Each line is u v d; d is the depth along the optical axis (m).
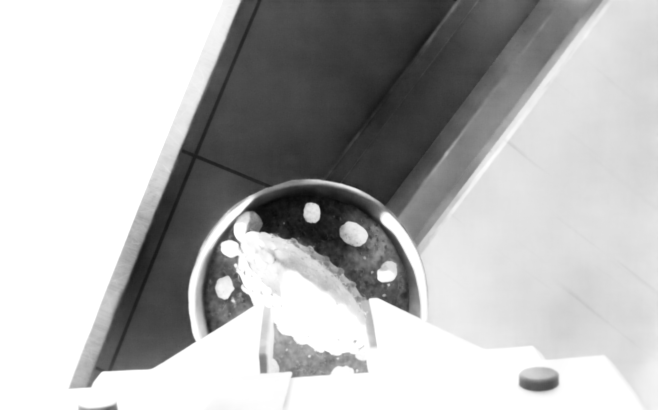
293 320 0.282
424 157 1.267
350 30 1.406
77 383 1.255
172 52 0.512
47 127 0.514
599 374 0.168
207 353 0.215
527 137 0.681
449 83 1.272
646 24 0.674
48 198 0.519
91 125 0.515
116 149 0.517
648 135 0.684
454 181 1.187
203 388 0.173
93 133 0.516
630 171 0.687
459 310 0.696
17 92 0.511
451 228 0.688
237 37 1.401
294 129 1.422
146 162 0.519
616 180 0.688
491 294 0.695
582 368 0.171
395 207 1.231
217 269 0.314
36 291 0.526
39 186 0.518
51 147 0.516
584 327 0.701
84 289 0.527
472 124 1.178
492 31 1.265
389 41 1.410
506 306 0.697
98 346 1.249
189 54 0.512
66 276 0.525
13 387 0.533
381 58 1.413
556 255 0.693
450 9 1.299
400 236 0.315
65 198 0.520
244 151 1.424
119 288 1.240
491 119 1.178
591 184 0.688
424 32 1.410
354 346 0.292
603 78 0.678
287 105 1.417
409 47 1.413
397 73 1.417
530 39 1.172
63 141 0.516
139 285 1.444
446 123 1.279
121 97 0.514
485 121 1.179
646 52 0.676
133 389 0.173
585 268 0.696
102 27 0.466
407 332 0.223
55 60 0.467
